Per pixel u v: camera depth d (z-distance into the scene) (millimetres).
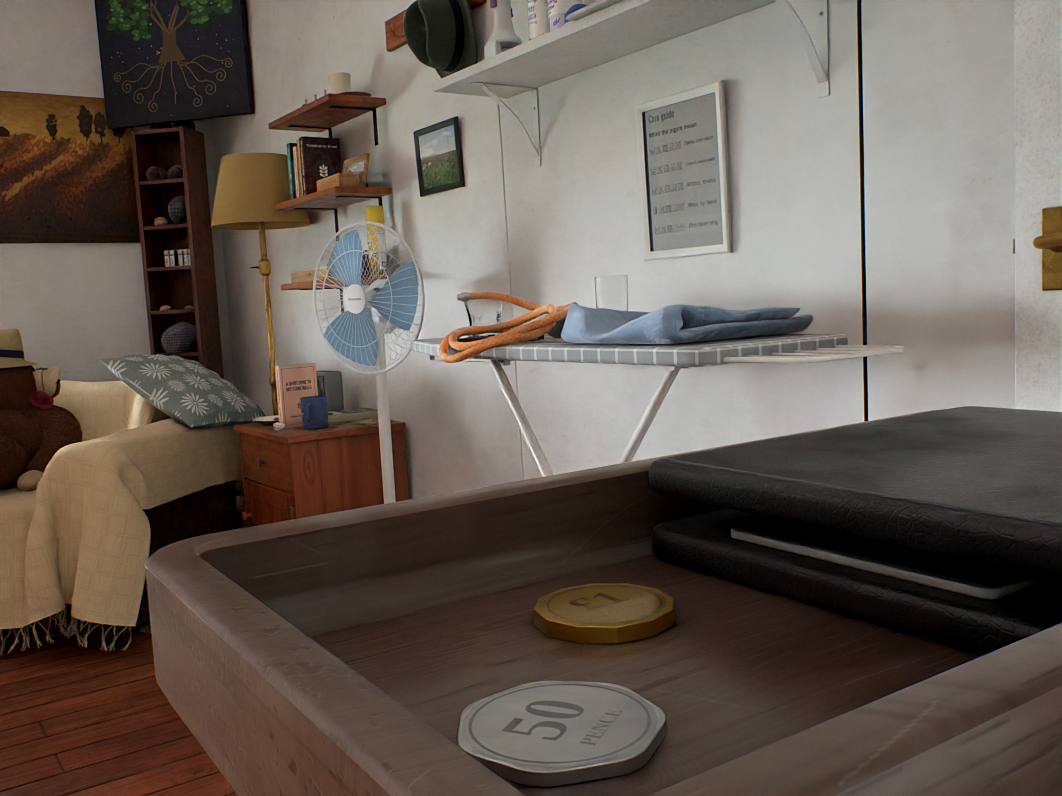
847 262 1693
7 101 3854
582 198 2271
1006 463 172
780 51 1765
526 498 188
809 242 1755
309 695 91
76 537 2759
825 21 1677
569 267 2338
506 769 108
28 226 3921
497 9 2309
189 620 125
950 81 1506
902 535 144
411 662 145
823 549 165
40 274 3987
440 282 2846
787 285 1805
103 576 2694
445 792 72
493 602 172
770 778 71
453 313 2803
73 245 4053
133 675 2642
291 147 3255
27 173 3908
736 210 1889
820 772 72
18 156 3887
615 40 1967
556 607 158
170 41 3929
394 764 76
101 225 4079
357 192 2920
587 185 2252
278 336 3955
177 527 3095
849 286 1695
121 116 4028
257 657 103
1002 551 131
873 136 1626
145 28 3950
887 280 1632
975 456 180
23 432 3109
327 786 86
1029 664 90
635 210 2126
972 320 1516
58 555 2775
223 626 114
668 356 1456
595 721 117
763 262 1847
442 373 2890
